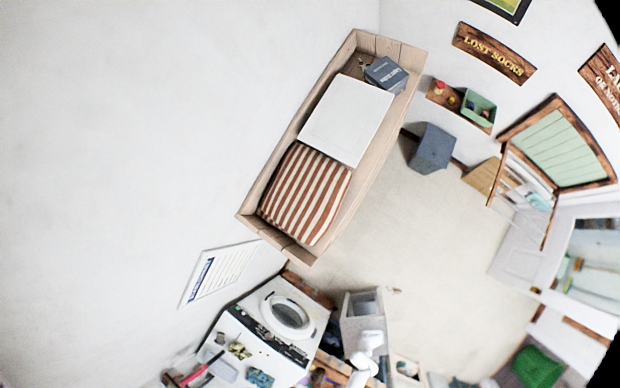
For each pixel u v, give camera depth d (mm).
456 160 1748
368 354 1089
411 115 1650
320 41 590
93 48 152
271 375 976
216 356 1018
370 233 2096
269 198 756
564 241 602
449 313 1630
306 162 721
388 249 2006
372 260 2047
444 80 989
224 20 303
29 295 136
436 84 960
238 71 417
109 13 137
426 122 1583
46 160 158
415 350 1675
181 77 313
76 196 230
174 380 860
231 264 952
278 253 1695
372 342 1214
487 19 415
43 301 171
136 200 361
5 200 94
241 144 578
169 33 239
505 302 1351
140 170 340
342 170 684
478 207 1699
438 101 1016
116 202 316
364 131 637
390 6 727
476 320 1470
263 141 664
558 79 295
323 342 1938
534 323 975
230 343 1099
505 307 1334
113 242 340
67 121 171
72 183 216
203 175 511
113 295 379
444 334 1592
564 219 673
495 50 512
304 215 704
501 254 1431
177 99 334
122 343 457
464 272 1657
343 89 677
